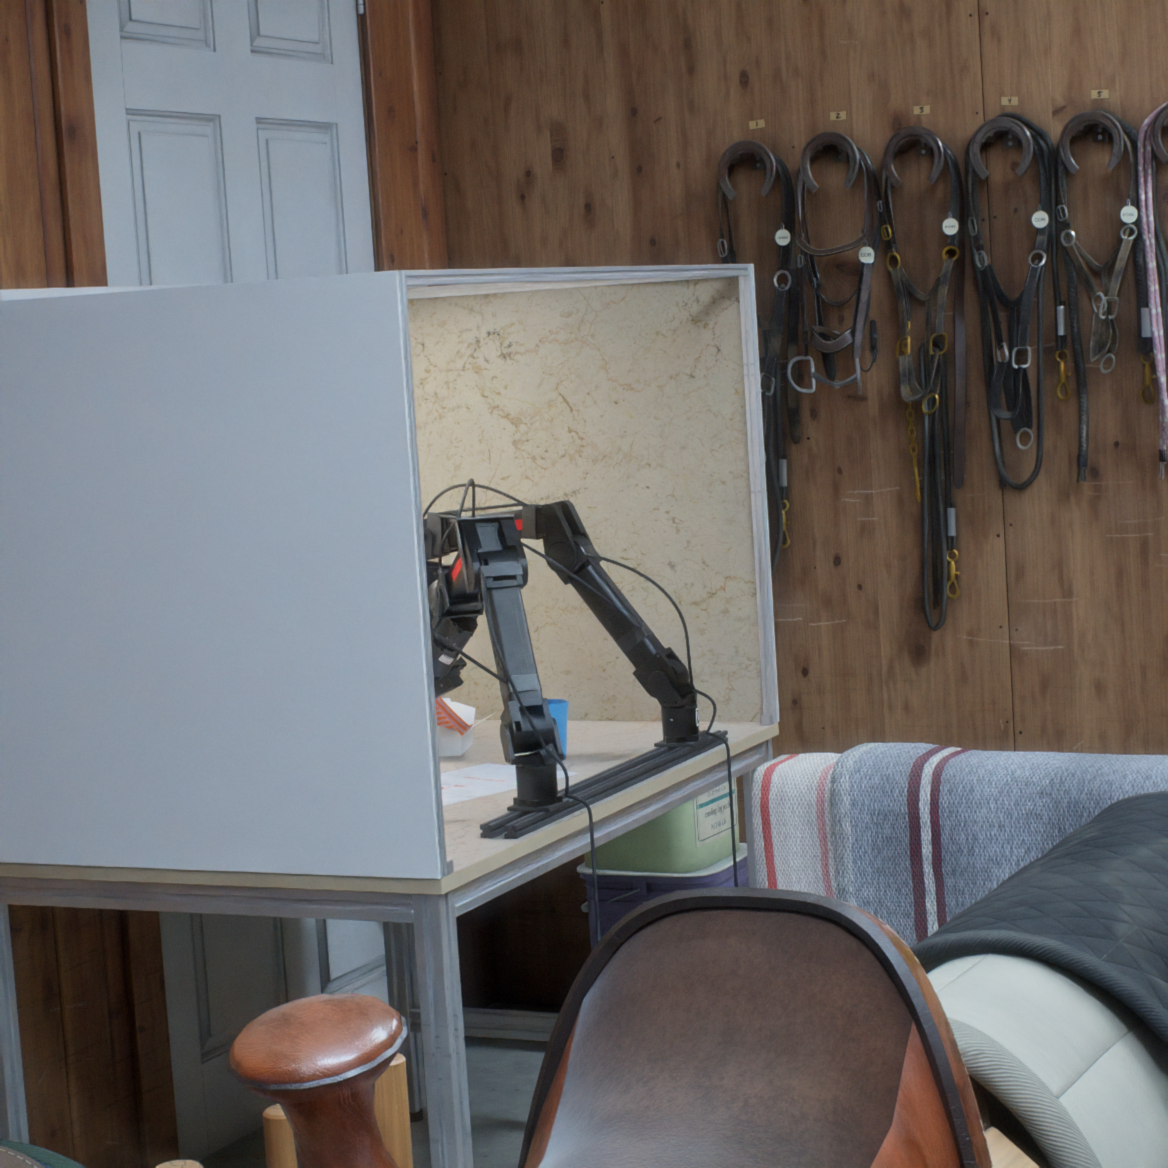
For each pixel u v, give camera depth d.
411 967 4.999
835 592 5.359
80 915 4.515
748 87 5.315
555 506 4.356
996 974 1.830
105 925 4.576
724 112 5.345
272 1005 5.042
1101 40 4.982
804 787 2.670
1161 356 4.952
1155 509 5.042
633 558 4.733
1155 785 2.501
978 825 2.576
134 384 3.611
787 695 5.434
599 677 4.789
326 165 5.249
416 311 4.859
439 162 5.646
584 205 5.512
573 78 5.489
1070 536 5.124
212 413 3.563
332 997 1.105
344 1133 1.078
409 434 3.445
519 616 3.926
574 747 4.515
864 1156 1.388
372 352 3.449
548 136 5.531
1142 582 5.070
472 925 5.739
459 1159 3.561
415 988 5.008
